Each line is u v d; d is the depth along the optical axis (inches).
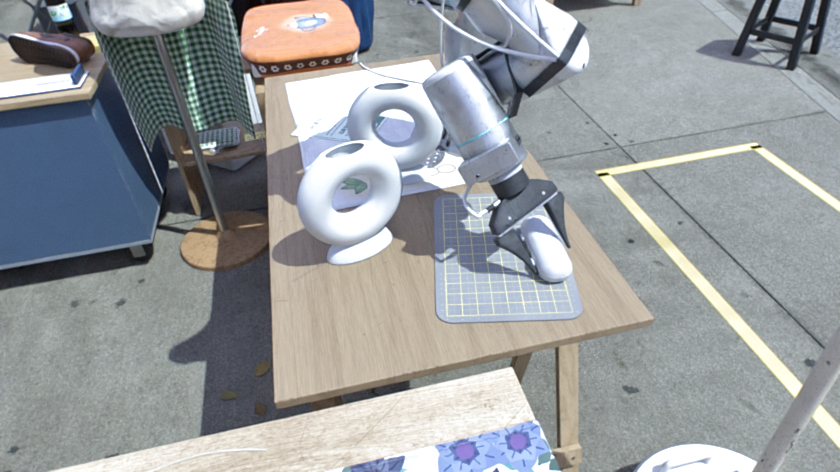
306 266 41.30
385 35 158.35
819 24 129.37
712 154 102.24
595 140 108.21
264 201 98.02
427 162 51.49
